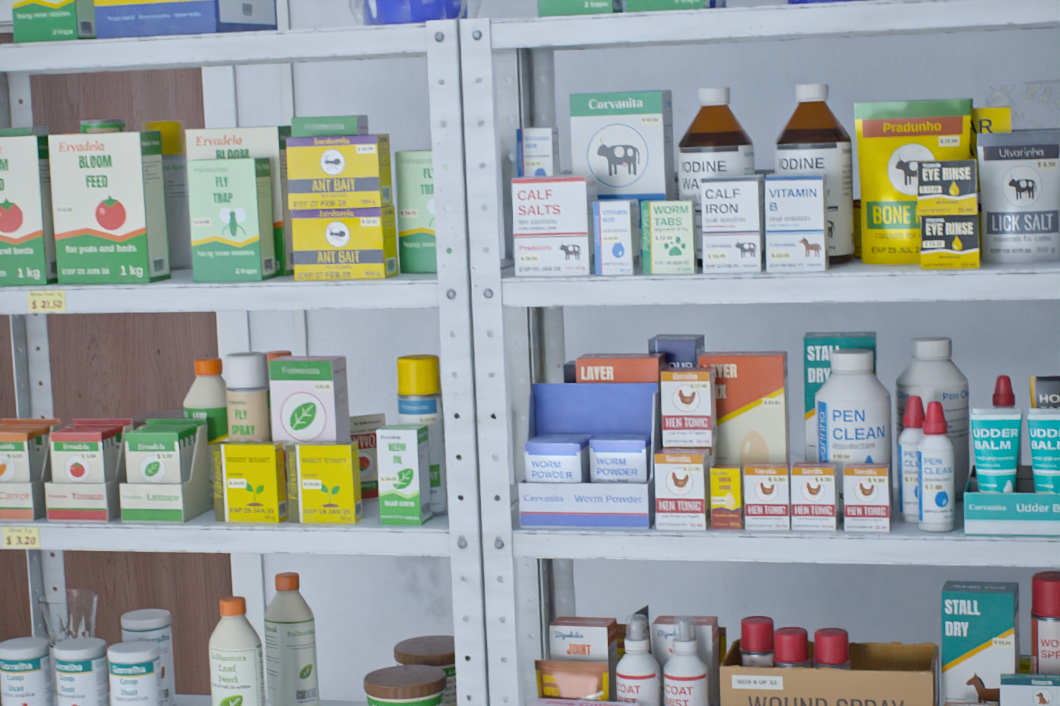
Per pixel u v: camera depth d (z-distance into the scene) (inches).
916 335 152.67
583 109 102.97
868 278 95.39
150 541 106.16
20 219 106.53
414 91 159.80
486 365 100.37
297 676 113.03
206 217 104.27
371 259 102.29
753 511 98.93
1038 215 96.71
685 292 97.60
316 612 167.43
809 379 103.73
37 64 104.32
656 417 102.10
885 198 98.35
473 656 102.46
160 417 114.11
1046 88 148.15
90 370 174.36
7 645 111.03
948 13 92.99
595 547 100.30
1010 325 150.90
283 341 165.13
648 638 103.83
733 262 97.81
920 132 98.29
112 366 173.81
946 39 149.43
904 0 93.39
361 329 163.37
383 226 102.16
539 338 111.84
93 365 174.23
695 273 98.40
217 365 110.31
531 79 110.12
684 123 154.92
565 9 98.64
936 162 94.77
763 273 96.97
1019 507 95.23
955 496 103.44
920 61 150.08
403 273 105.03
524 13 156.87
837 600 156.68
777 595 157.79
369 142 101.49
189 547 105.66
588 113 102.93
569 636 105.82
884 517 97.43
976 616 102.10
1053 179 96.93
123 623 115.84
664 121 102.30
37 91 172.29
